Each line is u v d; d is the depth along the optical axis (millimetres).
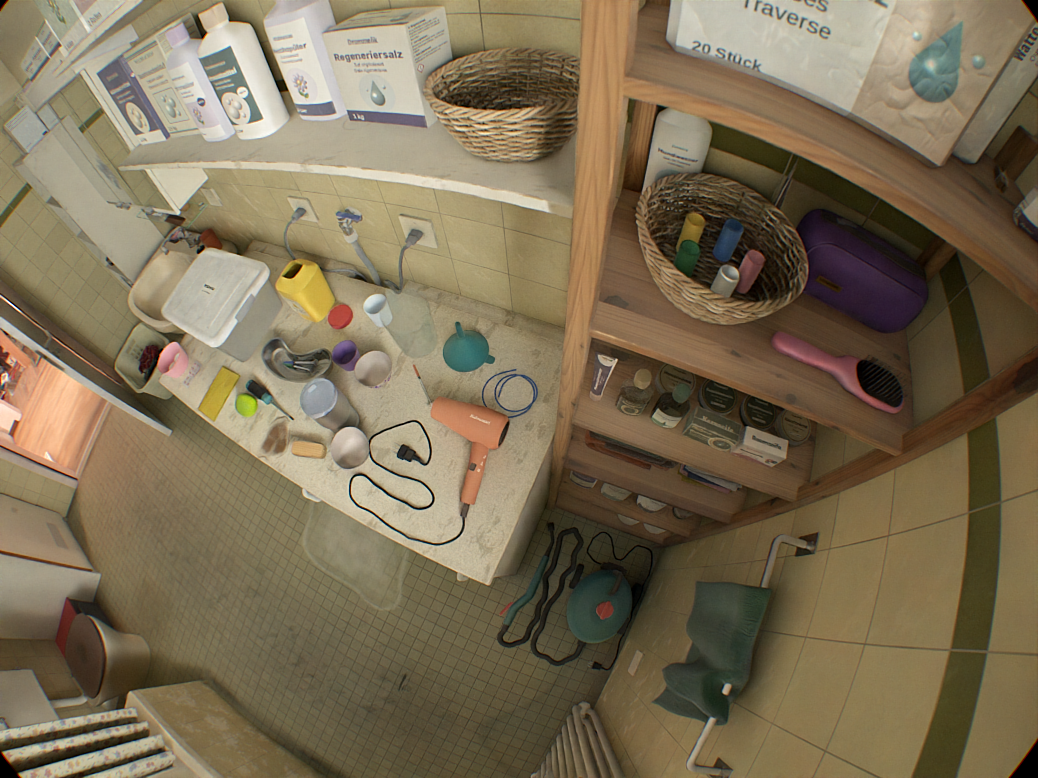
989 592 175
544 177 426
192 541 1702
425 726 1337
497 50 428
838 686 325
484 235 871
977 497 239
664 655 1004
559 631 1515
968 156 189
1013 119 170
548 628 1524
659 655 1041
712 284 458
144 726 748
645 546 1646
